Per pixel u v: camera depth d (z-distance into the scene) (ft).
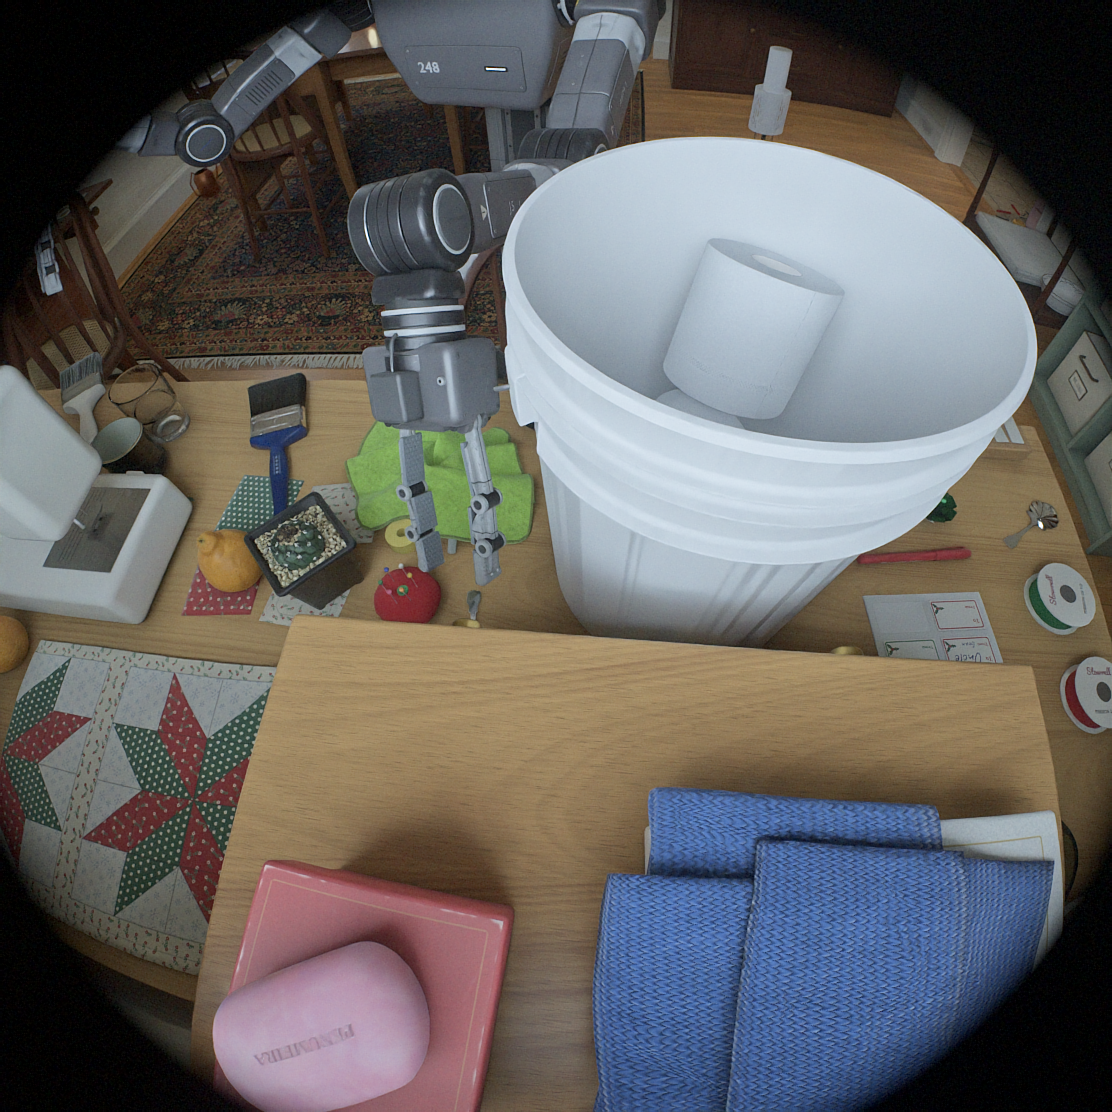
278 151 6.012
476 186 1.260
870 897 0.626
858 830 0.694
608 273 1.368
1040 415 5.471
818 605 1.849
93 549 1.760
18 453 1.318
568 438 0.934
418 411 1.297
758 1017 0.565
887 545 1.951
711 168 1.198
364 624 1.041
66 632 1.886
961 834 0.713
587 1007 0.742
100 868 1.466
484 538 1.498
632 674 0.979
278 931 0.606
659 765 0.905
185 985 1.346
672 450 0.805
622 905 0.654
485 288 6.644
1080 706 1.581
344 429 2.296
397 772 0.912
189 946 1.375
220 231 7.789
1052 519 1.961
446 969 0.587
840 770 0.888
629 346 1.621
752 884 0.655
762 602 1.215
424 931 0.607
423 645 1.018
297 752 0.930
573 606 1.791
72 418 2.441
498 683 0.979
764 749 0.910
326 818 0.878
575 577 1.538
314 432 2.296
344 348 6.217
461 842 0.858
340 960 0.526
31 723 1.686
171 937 1.384
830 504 0.794
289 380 2.366
